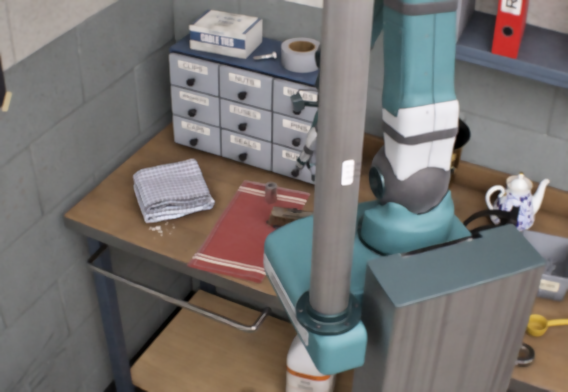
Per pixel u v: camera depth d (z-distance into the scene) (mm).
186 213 2008
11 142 1823
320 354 1062
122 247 1964
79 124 2052
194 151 2251
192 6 2256
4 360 2017
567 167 1979
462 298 1040
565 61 1664
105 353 2503
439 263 1065
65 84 1948
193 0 2243
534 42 1733
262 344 2608
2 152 1804
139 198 2027
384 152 1135
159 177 2034
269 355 2569
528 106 1942
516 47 1644
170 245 1925
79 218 2001
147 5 2169
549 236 1854
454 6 999
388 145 1107
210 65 2056
